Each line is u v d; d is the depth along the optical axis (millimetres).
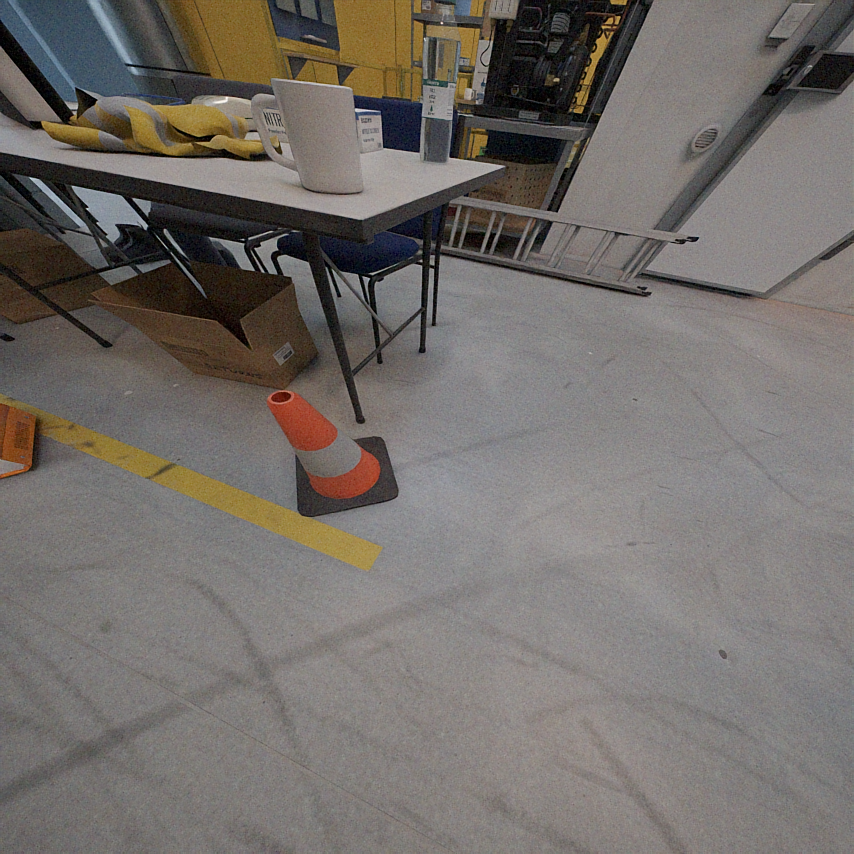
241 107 628
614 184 1724
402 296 1567
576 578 678
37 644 530
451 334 1349
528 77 1400
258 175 373
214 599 596
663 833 443
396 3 3391
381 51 3682
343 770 460
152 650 537
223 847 405
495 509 779
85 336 1130
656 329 1543
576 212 1909
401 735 490
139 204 2258
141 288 809
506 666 561
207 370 988
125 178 325
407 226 968
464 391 1089
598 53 4326
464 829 431
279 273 956
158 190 325
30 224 1677
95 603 576
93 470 763
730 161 1440
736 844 442
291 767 458
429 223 713
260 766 456
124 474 762
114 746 458
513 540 727
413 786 454
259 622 577
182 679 514
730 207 1560
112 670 515
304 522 715
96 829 407
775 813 465
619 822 447
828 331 1696
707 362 1362
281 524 707
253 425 904
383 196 350
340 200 321
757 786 483
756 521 817
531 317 1523
